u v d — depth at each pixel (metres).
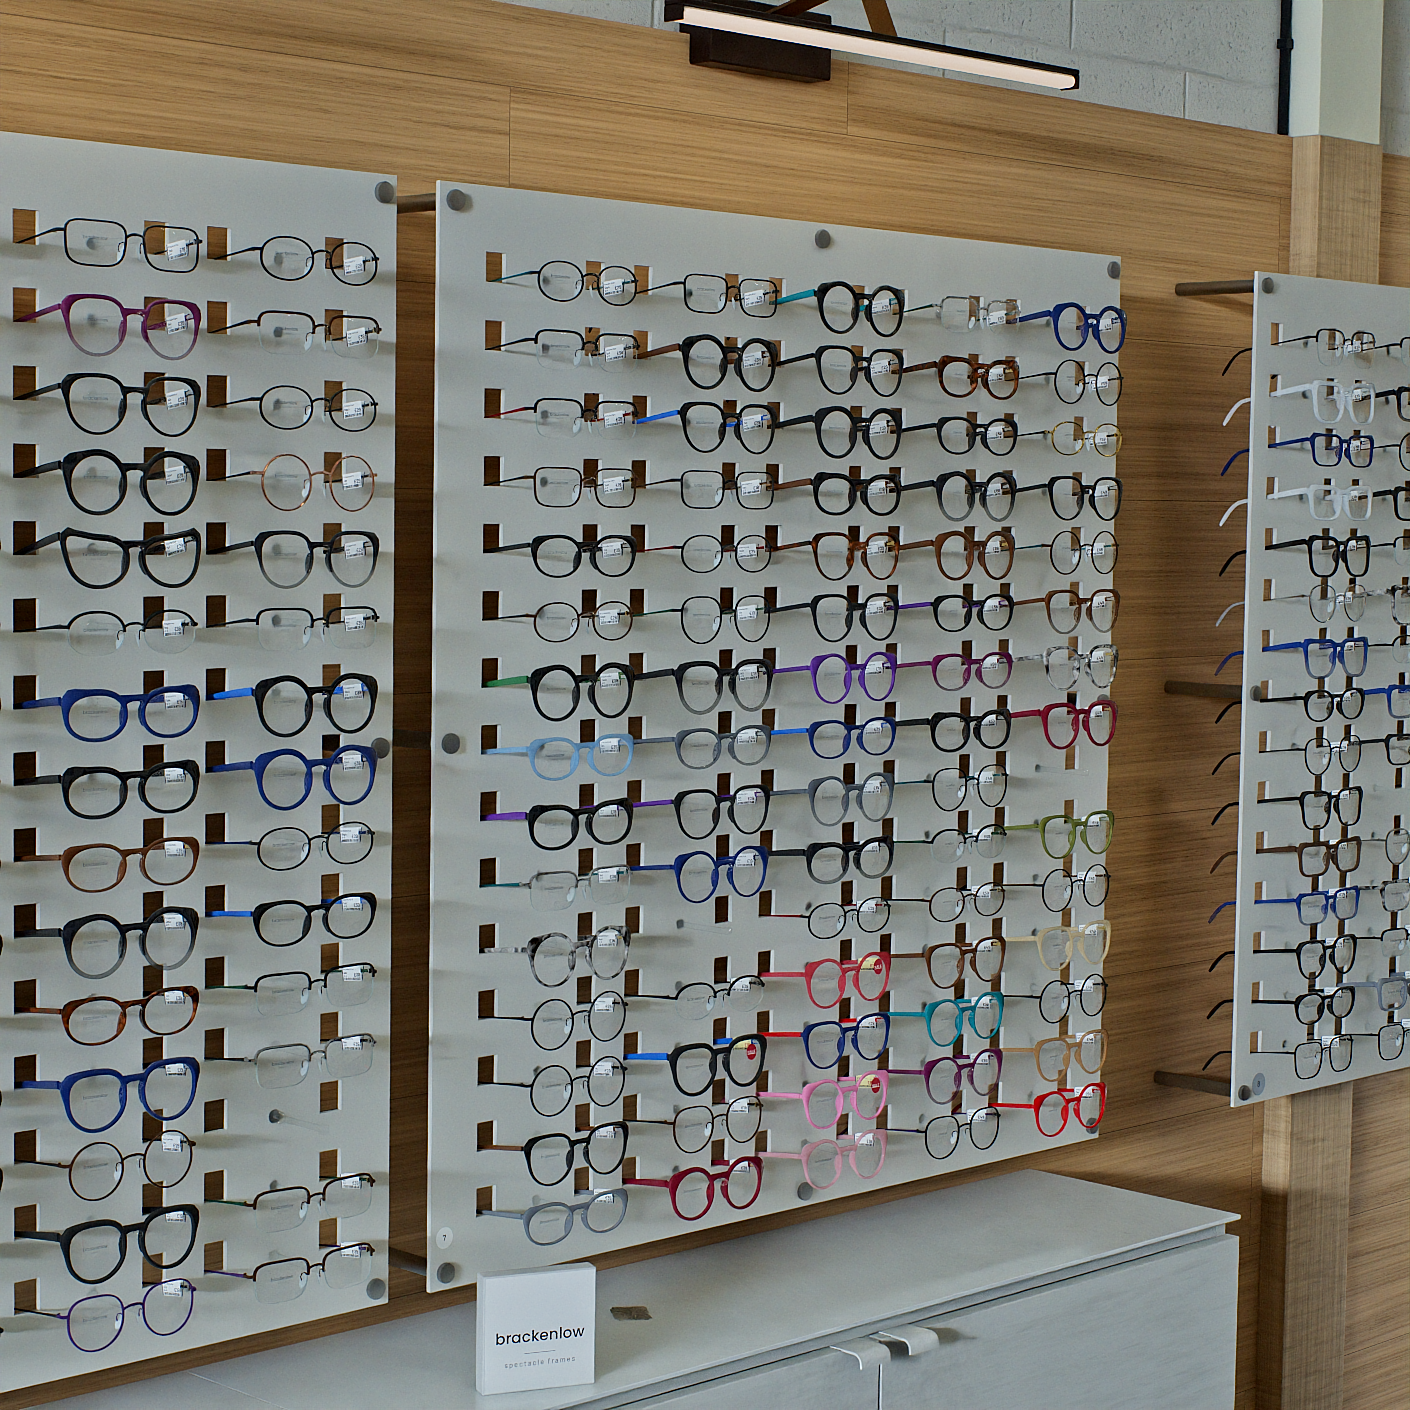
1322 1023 3.690
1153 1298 3.170
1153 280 3.556
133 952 2.434
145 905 2.583
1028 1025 3.281
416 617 2.779
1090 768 3.332
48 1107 2.385
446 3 2.758
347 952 2.593
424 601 2.785
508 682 2.671
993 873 3.411
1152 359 3.564
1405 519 3.640
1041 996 3.200
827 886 3.031
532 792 2.735
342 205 2.538
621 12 2.940
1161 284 3.568
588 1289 2.609
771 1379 2.748
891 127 3.207
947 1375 2.931
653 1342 2.749
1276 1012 3.616
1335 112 3.744
